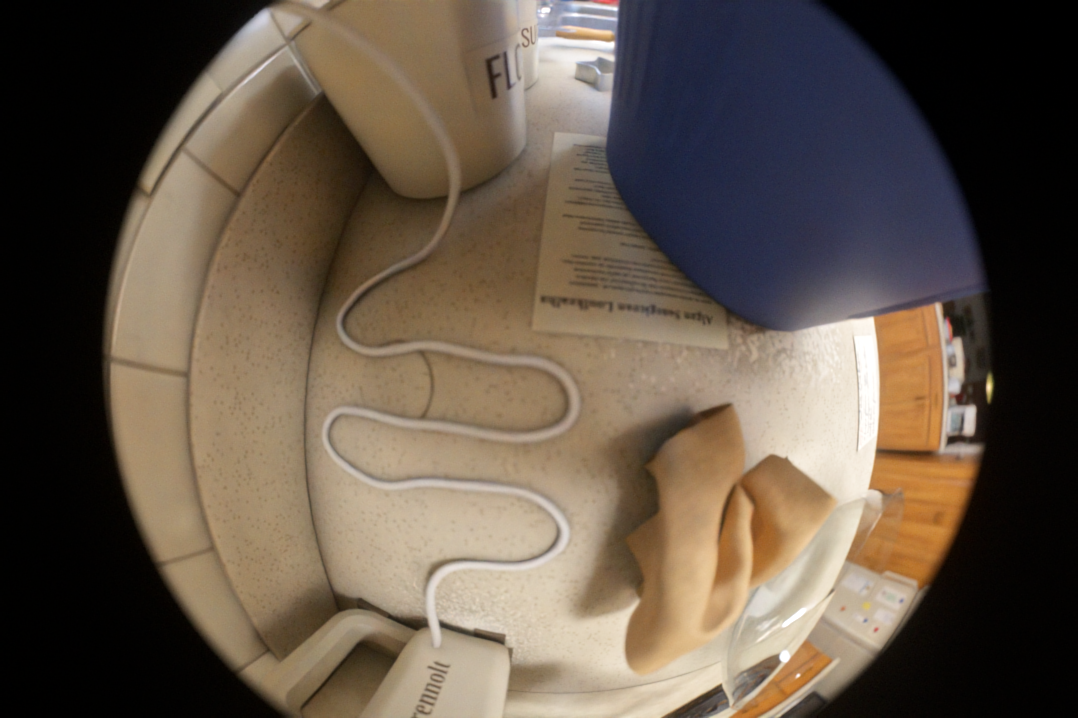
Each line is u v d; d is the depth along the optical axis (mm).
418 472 133
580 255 151
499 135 127
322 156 104
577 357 143
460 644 91
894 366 730
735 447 104
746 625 104
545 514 130
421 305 148
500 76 86
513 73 91
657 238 134
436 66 62
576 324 145
